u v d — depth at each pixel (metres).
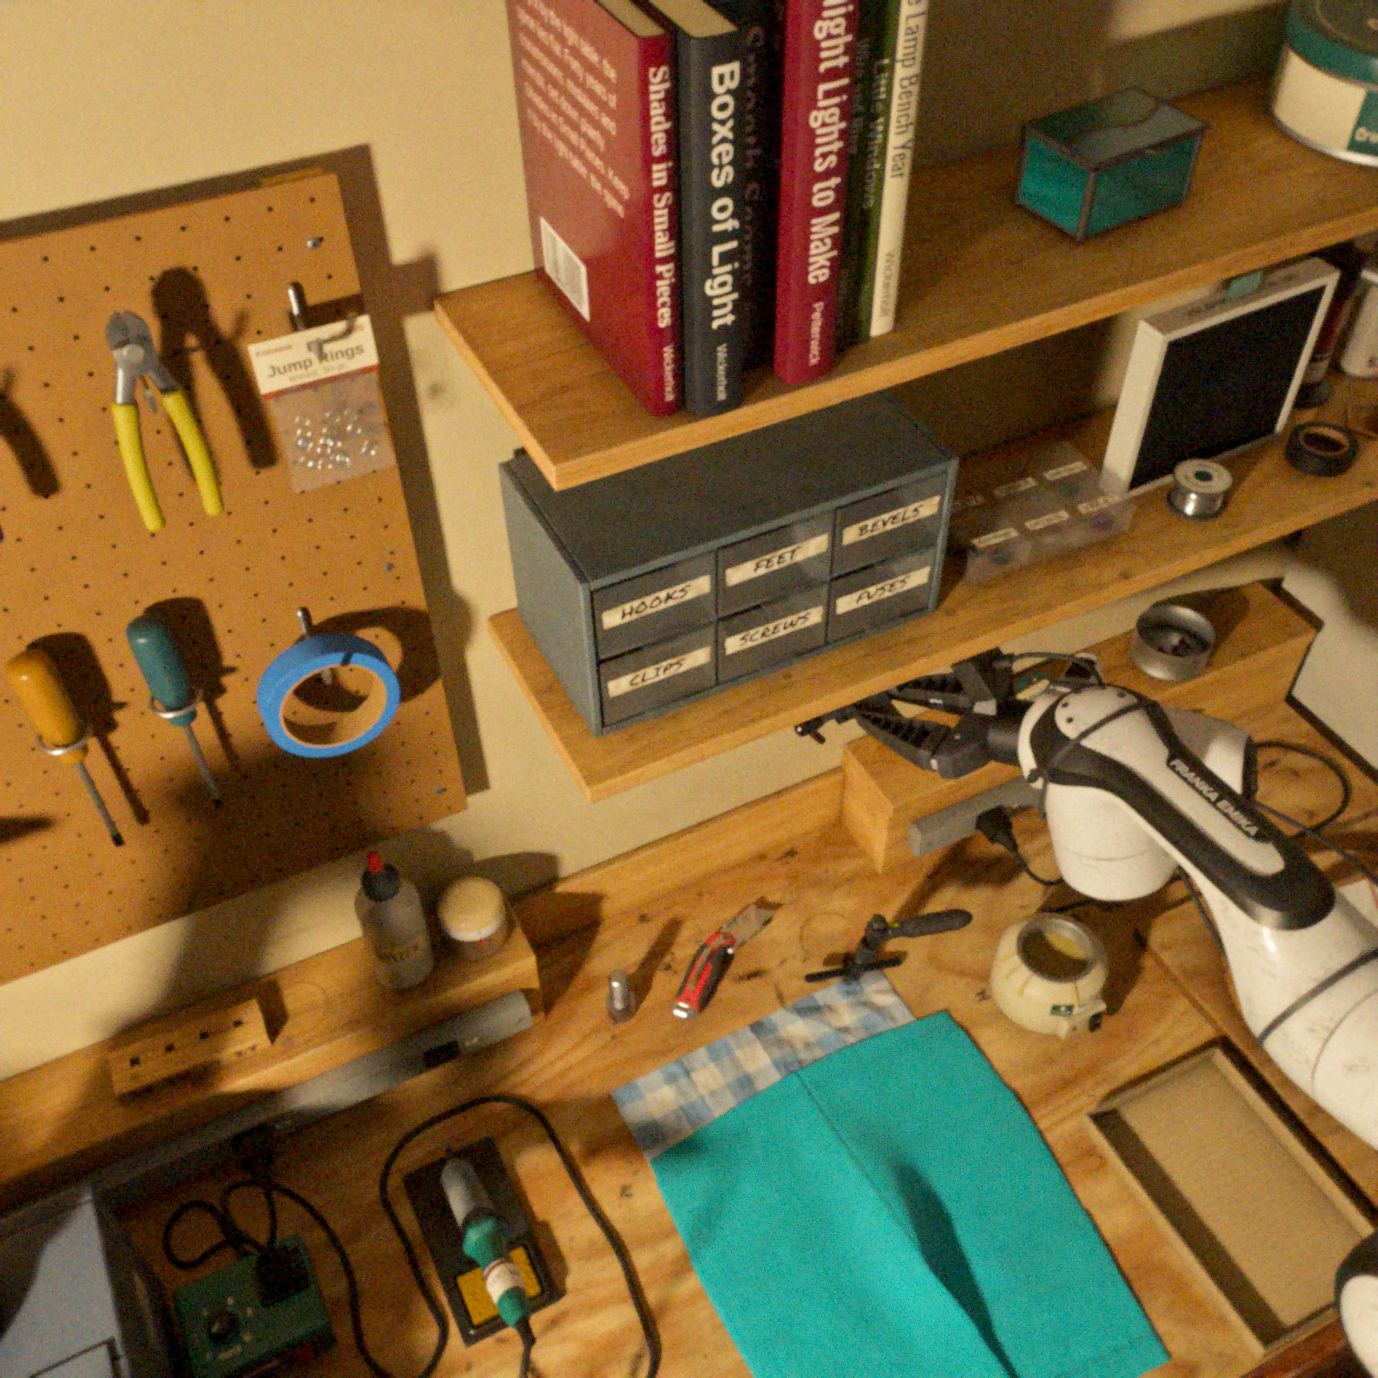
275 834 1.208
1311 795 1.664
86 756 1.062
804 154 0.789
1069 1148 1.369
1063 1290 1.275
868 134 0.825
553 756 1.351
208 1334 1.202
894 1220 1.286
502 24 0.875
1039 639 1.606
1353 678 1.691
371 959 1.330
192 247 0.850
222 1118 1.314
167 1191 1.349
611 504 1.037
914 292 0.969
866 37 0.779
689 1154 1.362
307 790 1.191
